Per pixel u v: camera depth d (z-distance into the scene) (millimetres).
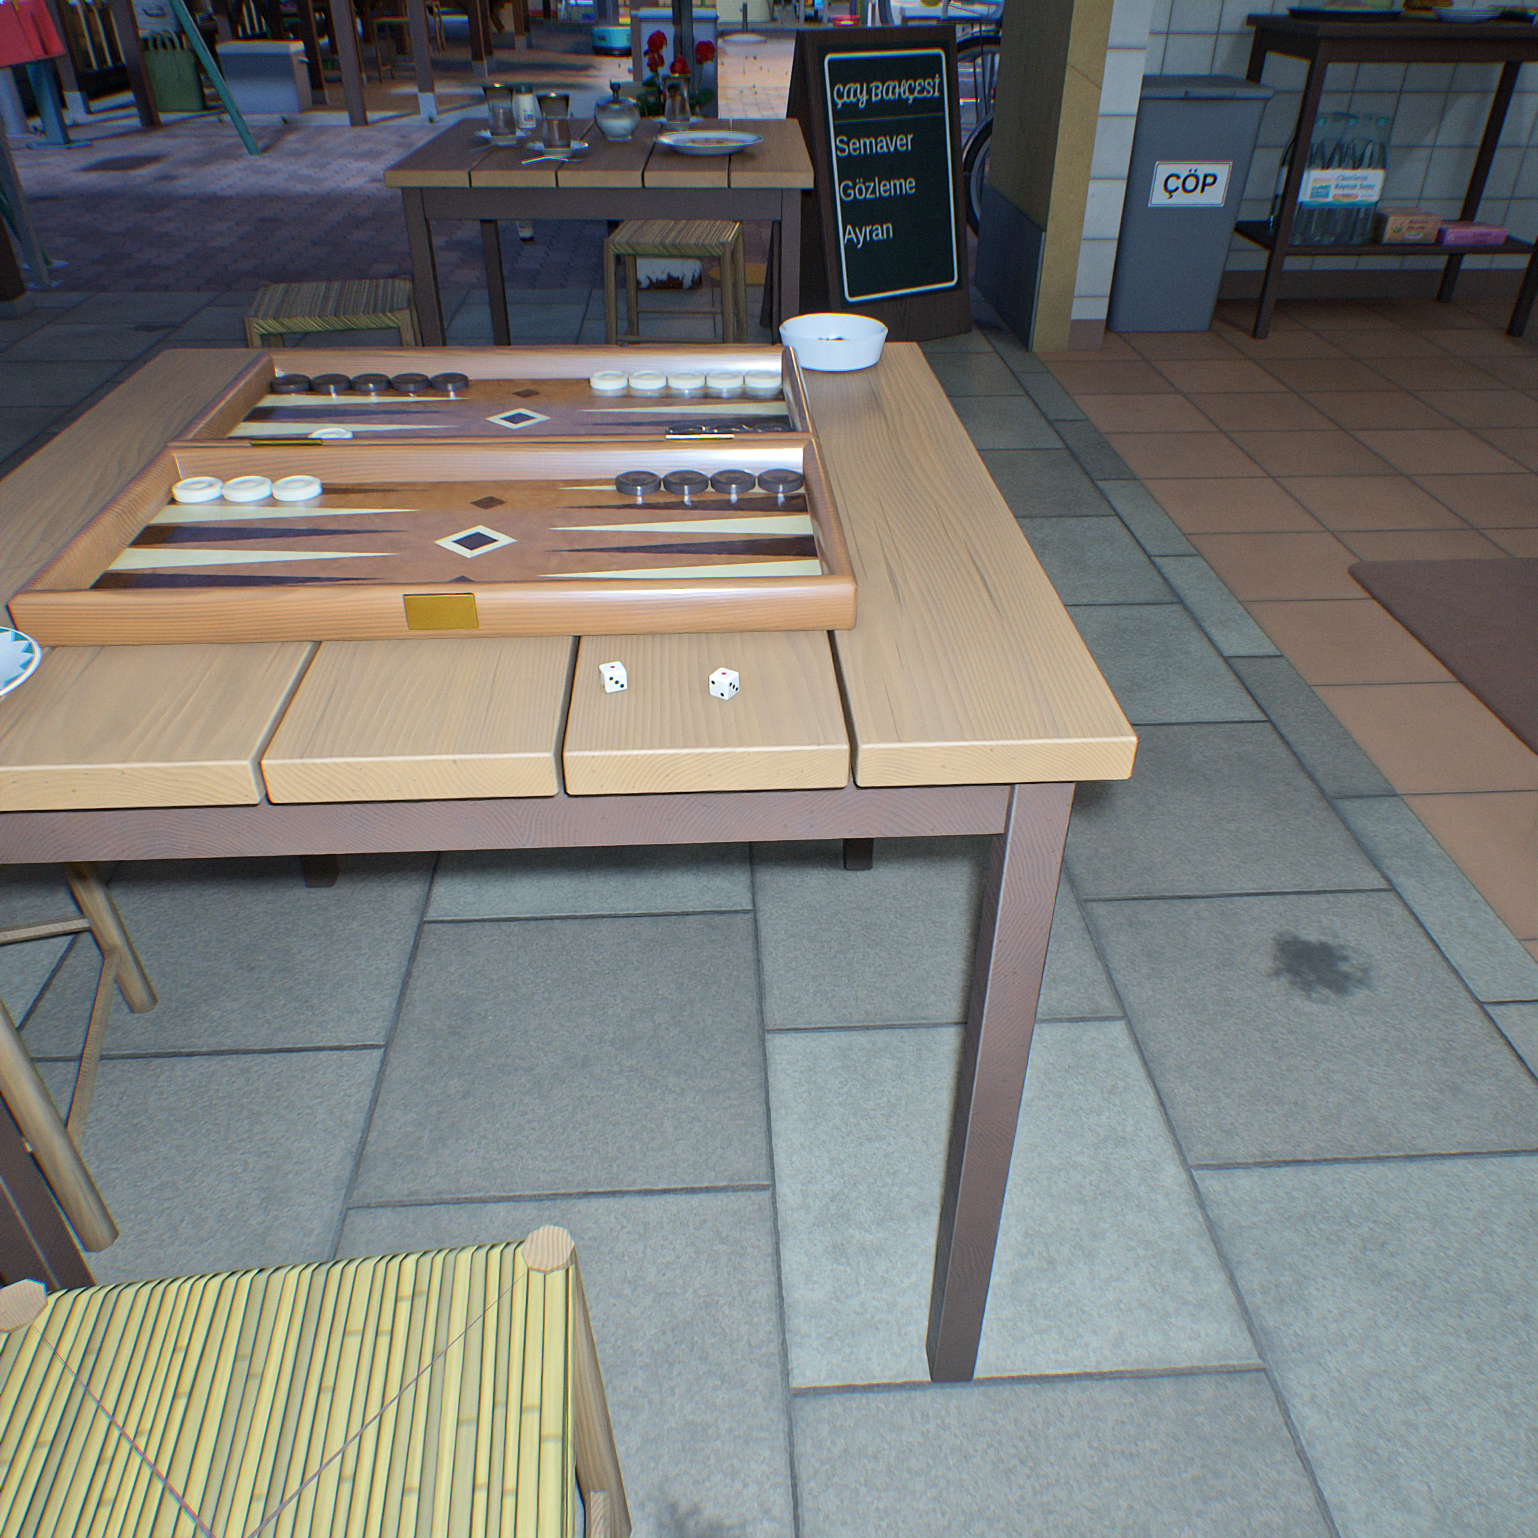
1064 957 1437
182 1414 625
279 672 687
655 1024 1345
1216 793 1715
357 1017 1350
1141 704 1913
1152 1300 1076
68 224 4966
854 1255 1111
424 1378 642
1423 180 3904
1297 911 1508
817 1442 973
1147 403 3151
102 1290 683
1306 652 2056
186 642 712
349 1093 1262
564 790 673
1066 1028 1344
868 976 1409
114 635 707
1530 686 1955
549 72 10530
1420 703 1921
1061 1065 1300
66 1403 630
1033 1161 1197
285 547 809
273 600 700
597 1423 800
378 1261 699
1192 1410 996
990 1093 817
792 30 15397
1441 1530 922
